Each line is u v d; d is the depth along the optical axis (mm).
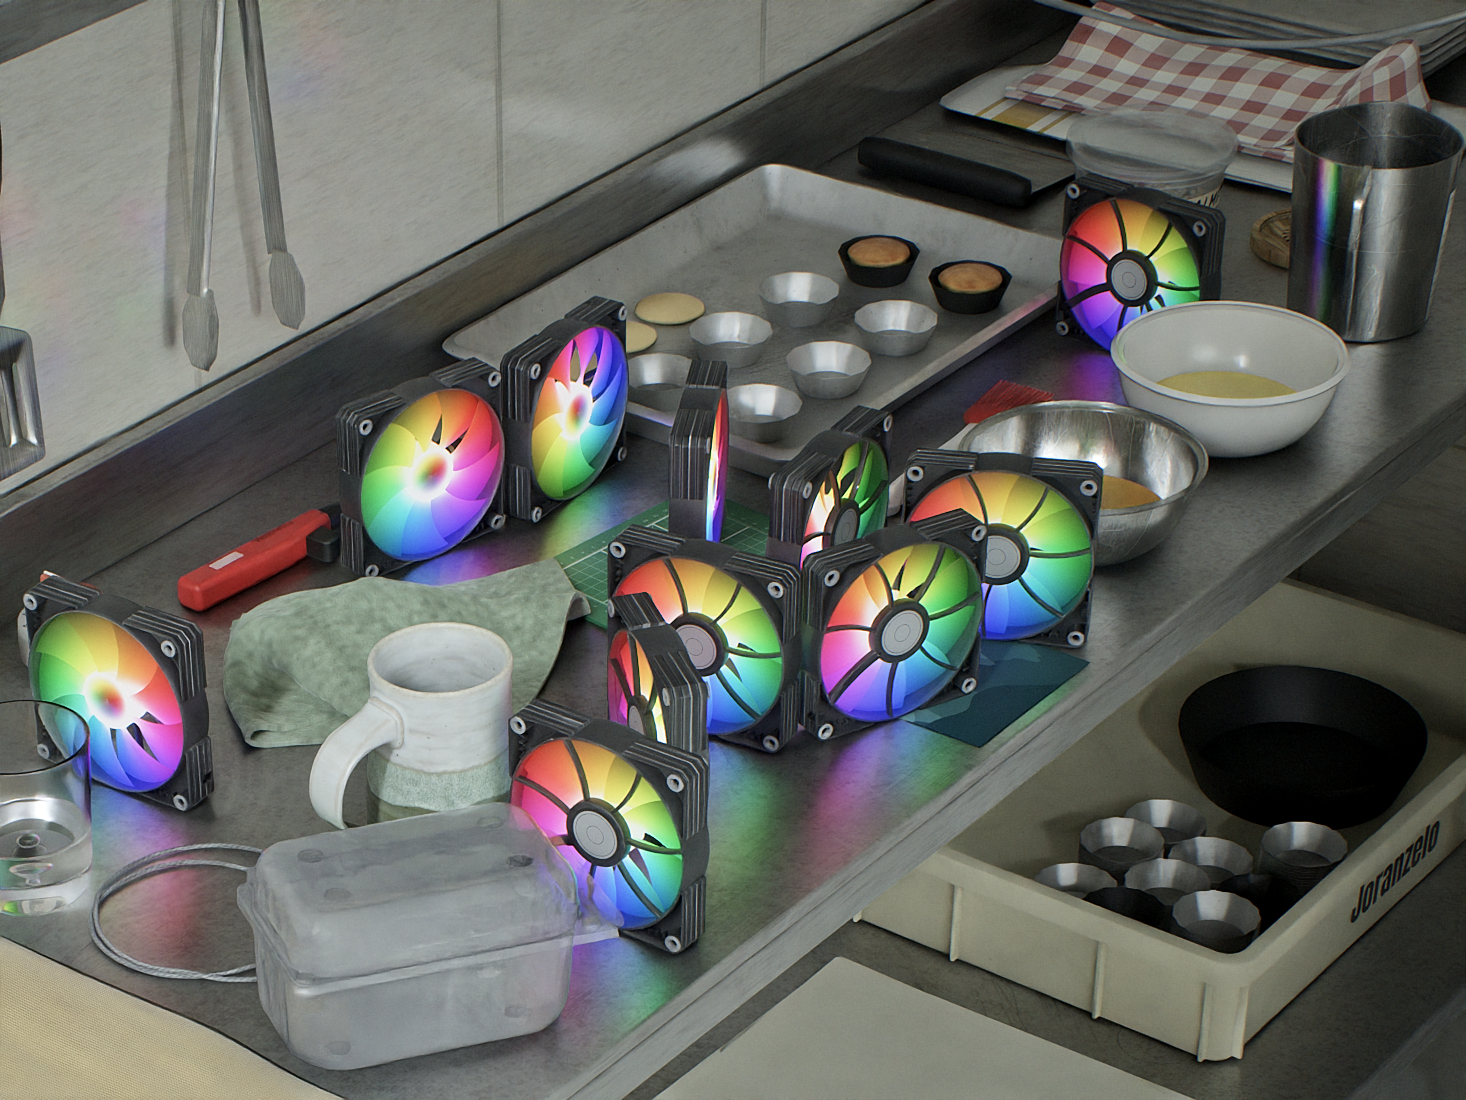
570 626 2353
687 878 2014
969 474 2251
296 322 2461
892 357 2645
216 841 2163
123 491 2430
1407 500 3512
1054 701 2249
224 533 2478
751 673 2210
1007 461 2252
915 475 2263
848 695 2223
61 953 2075
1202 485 2469
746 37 2847
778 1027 3095
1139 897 3121
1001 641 2310
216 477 2498
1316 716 3437
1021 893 3069
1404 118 2648
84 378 2402
